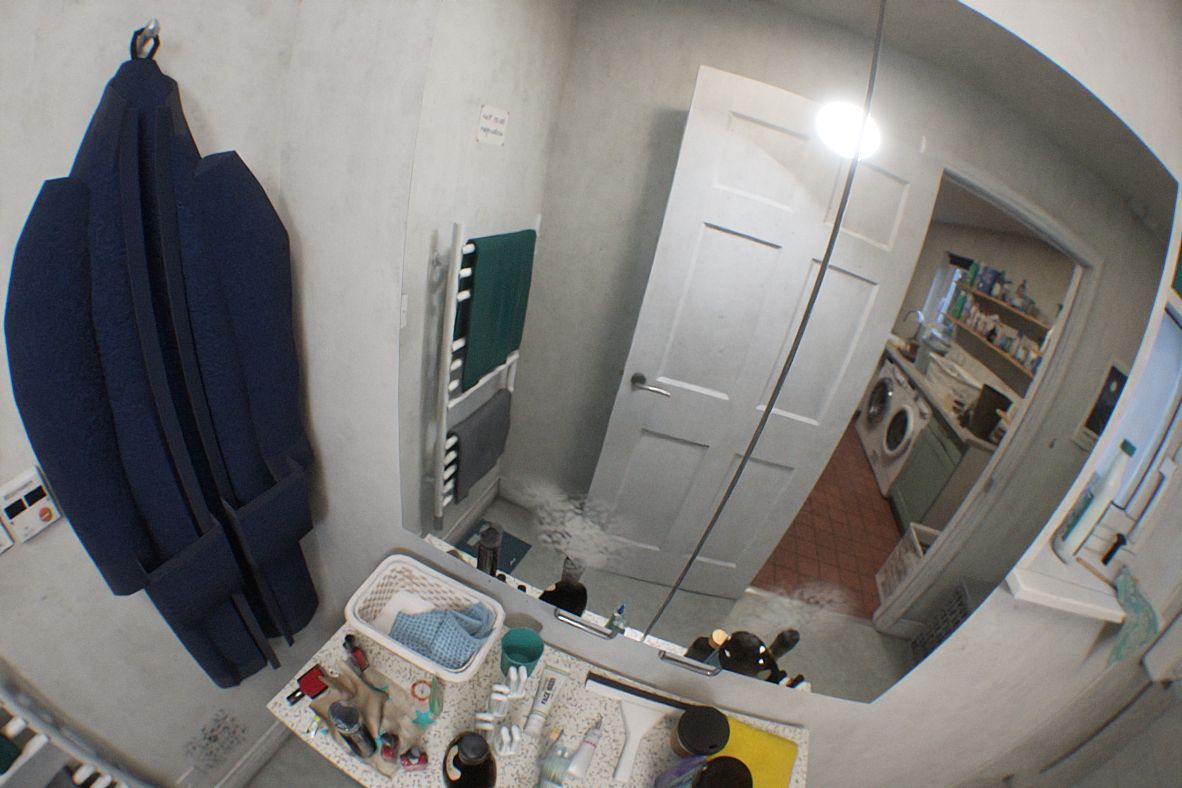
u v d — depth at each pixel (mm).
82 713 289
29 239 192
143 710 438
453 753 394
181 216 369
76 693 291
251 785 718
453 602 713
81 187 236
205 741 600
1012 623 369
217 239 423
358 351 640
